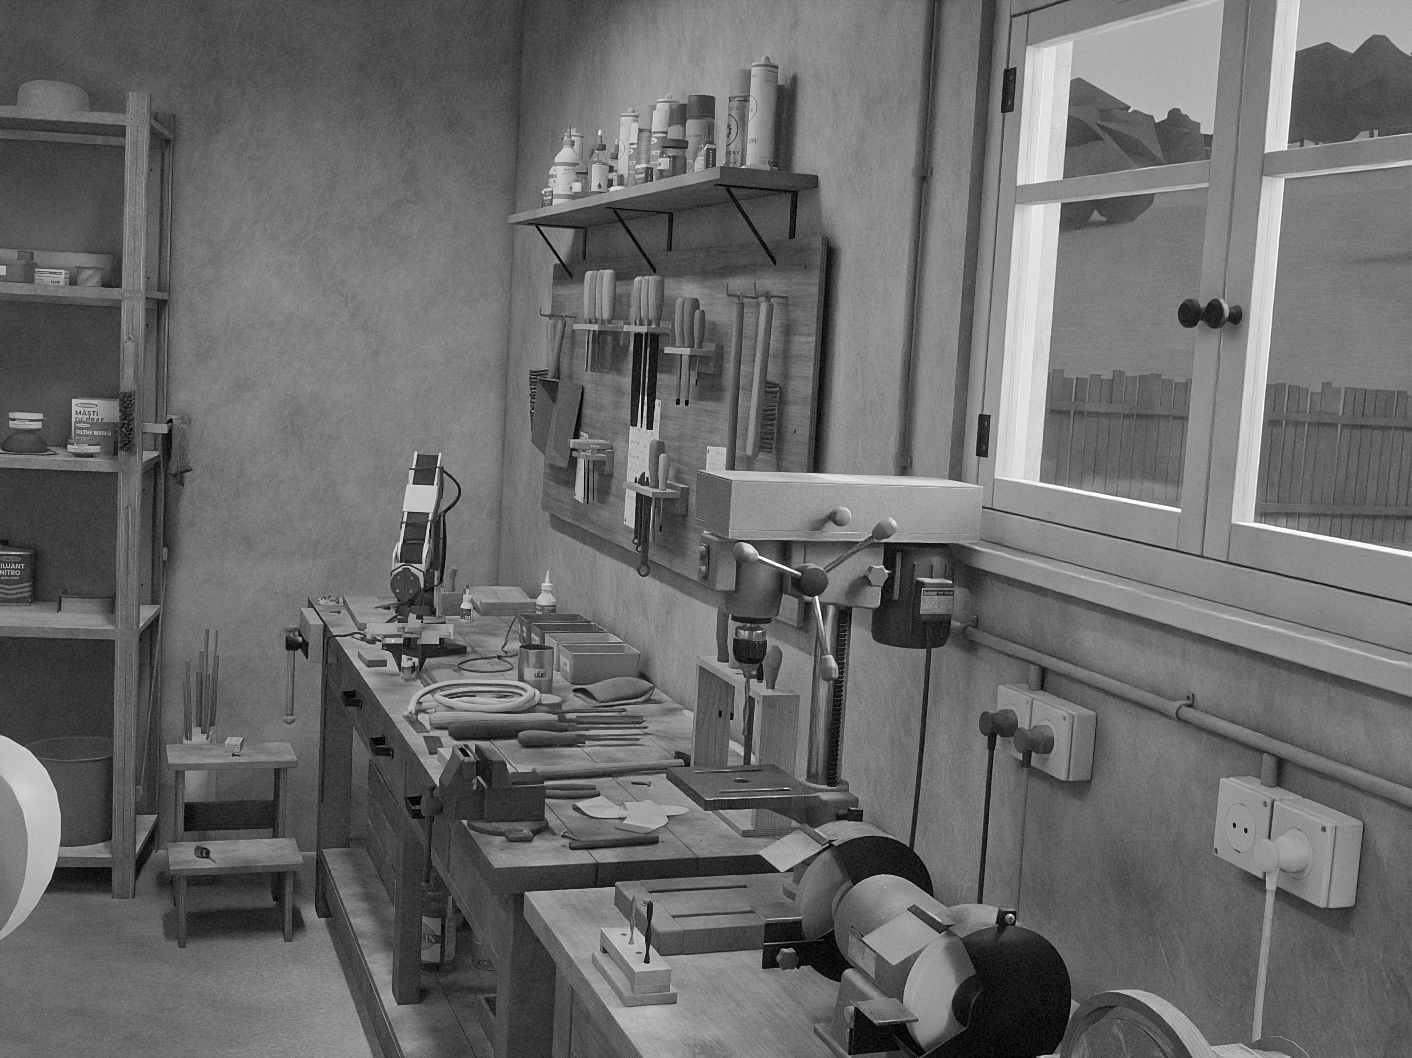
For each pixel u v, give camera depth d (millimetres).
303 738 5141
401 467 5091
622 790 2814
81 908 4569
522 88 4977
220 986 4095
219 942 4385
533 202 4820
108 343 4880
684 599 3505
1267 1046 1471
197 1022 3876
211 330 4952
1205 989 1830
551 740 3074
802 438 2848
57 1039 3735
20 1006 3899
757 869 2507
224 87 4875
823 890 1952
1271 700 1736
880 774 2610
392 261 5014
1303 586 1722
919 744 2272
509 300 5084
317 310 4995
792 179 2863
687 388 3281
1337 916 1635
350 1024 3921
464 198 5026
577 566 4303
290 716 4318
